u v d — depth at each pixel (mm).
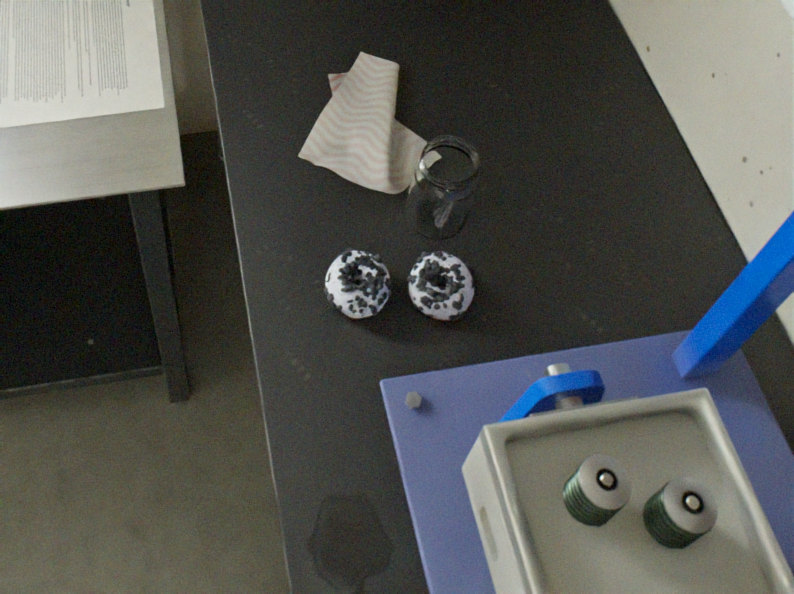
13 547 1788
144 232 1404
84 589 1744
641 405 806
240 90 1346
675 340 1104
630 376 1076
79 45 1395
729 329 968
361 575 951
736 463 776
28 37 1404
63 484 1861
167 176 1252
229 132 1299
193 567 1769
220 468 1883
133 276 1912
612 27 1431
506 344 1109
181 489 1857
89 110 1319
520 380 1071
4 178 1247
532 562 727
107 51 1388
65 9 1441
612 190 1246
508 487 762
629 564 747
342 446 1032
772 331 1123
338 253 1182
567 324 1125
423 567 954
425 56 1390
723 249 1192
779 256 868
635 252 1188
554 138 1298
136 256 1941
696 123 1268
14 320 1849
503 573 784
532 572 723
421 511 981
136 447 1908
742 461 1017
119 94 1338
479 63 1383
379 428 1045
